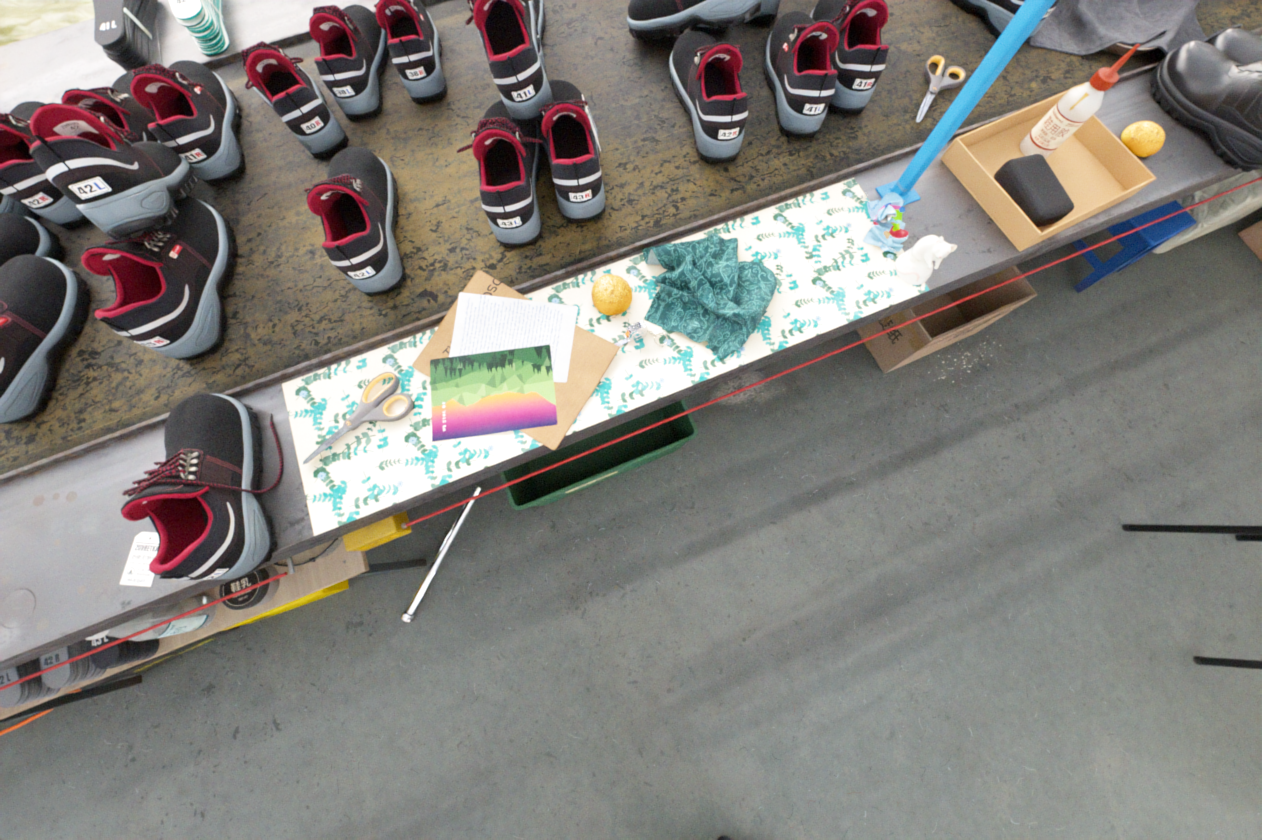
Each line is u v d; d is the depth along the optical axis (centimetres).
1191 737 121.1
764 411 147.5
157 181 63.7
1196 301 159.0
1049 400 148.5
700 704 124.2
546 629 129.5
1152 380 150.5
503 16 73.5
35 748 120.6
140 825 115.8
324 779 119.1
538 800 117.9
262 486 66.0
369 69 82.7
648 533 136.9
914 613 130.5
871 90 80.3
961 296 154.0
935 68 88.9
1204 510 138.4
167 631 87.3
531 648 128.1
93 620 60.8
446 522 137.8
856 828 116.0
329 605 131.2
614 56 89.6
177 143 71.8
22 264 68.2
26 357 66.6
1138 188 76.5
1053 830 115.5
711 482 141.2
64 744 120.9
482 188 65.7
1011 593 131.9
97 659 86.9
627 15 92.9
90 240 77.9
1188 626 129.1
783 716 123.3
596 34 91.3
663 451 125.0
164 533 55.3
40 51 90.9
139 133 74.8
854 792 118.2
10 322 63.0
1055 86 87.8
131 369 71.1
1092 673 125.8
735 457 143.3
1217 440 144.7
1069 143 83.3
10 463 66.9
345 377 70.5
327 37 79.5
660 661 127.2
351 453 67.2
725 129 74.1
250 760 120.2
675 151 82.9
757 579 133.2
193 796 117.8
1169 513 138.2
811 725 122.7
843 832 115.8
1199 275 162.0
